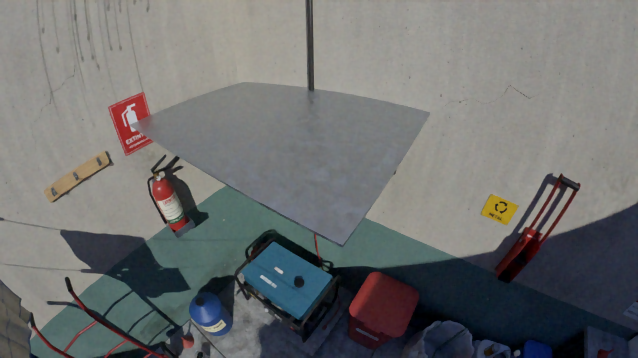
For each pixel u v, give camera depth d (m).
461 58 0.595
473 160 0.751
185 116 0.801
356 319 1.153
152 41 0.780
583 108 0.352
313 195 0.390
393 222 1.169
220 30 1.053
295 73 1.052
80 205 0.733
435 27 0.589
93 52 0.566
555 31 0.311
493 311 0.983
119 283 1.000
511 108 0.561
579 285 0.530
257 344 1.489
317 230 0.326
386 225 1.210
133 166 0.947
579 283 0.529
